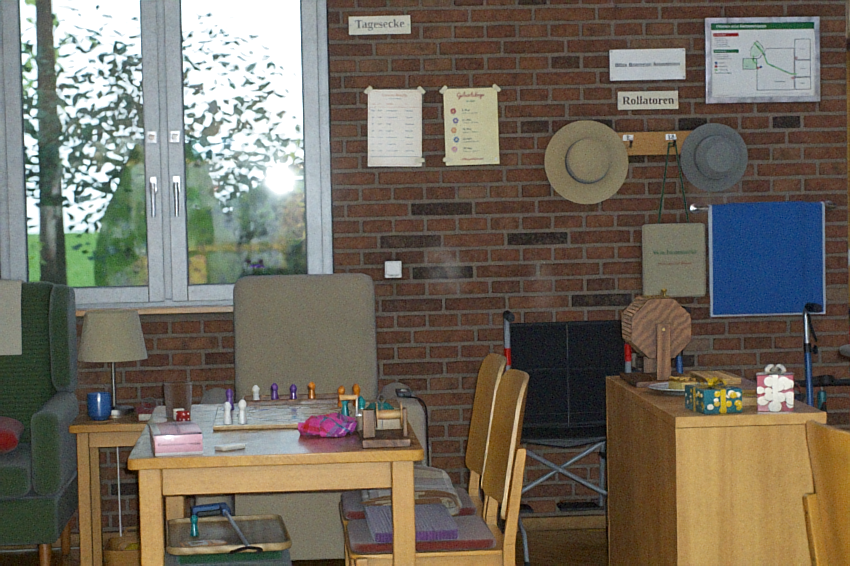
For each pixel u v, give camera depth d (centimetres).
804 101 749.8
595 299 748.7
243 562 519.6
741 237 743.1
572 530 749.7
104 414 658.3
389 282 742.6
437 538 477.2
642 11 744.3
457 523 500.9
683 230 743.3
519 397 475.0
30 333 710.8
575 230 747.1
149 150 741.3
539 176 744.5
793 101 749.4
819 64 749.4
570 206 746.0
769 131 750.9
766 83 748.7
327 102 747.7
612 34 744.2
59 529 661.5
